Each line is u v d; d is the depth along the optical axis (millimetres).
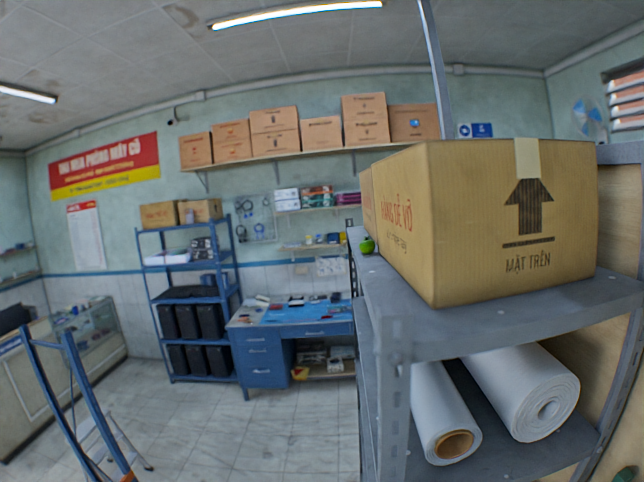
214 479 1736
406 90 2850
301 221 3144
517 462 394
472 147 376
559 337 589
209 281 3123
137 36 1668
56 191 3355
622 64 1478
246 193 3148
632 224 358
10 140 2736
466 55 2522
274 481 1728
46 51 1409
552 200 381
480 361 593
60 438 1904
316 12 1786
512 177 379
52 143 3243
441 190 386
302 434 2213
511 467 389
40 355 2179
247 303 3101
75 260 3466
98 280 3486
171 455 1952
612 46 1508
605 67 1688
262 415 2493
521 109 2748
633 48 1277
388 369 337
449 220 392
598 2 1130
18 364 1883
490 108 2788
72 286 3554
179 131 3106
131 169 3211
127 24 1488
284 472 1812
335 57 2609
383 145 2598
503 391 476
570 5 1299
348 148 2629
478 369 593
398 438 353
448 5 1654
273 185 3112
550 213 385
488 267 400
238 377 2937
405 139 2744
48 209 3417
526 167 376
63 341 1001
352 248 956
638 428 273
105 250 3407
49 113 2451
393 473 455
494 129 2819
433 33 1198
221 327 2980
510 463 399
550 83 2575
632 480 232
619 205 389
